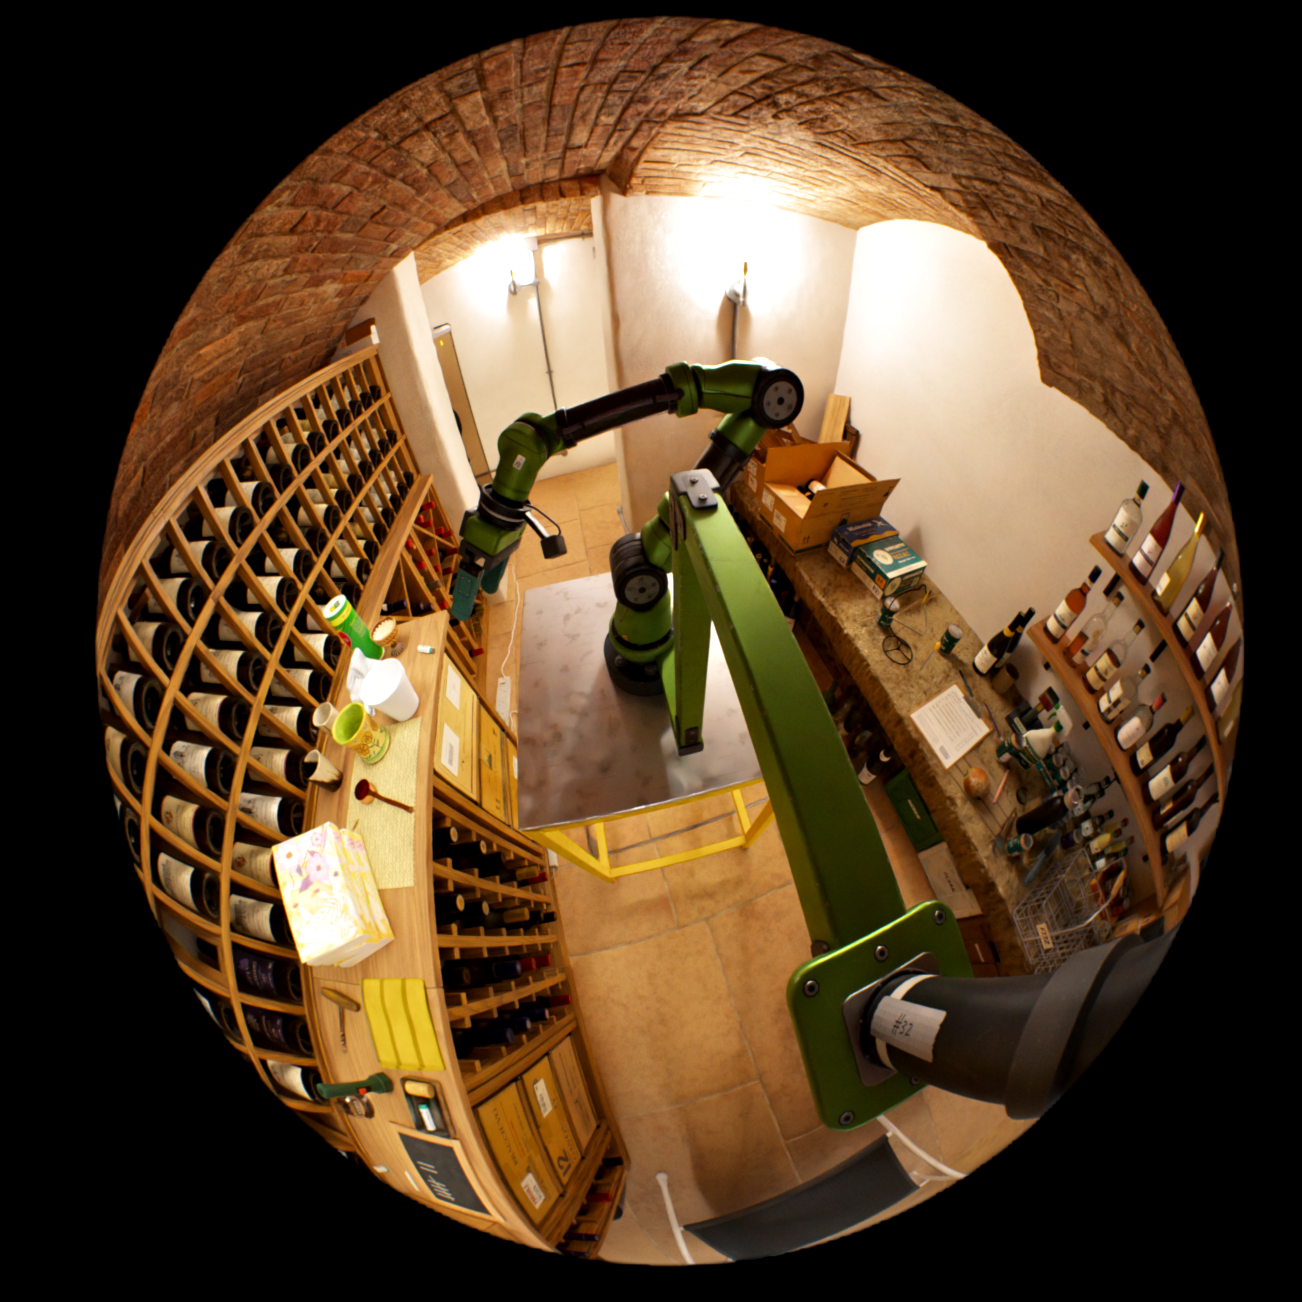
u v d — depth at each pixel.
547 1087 0.503
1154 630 0.477
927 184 0.344
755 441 0.425
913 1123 0.476
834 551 1.552
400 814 0.529
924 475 1.353
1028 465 0.849
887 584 1.332
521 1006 0.760
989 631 1.205
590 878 1.205
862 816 0.109
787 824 0.122
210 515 0.320
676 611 0.336
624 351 1.357
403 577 1.112
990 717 1.037
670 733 0.633
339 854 0.401
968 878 0.798
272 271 0.213
